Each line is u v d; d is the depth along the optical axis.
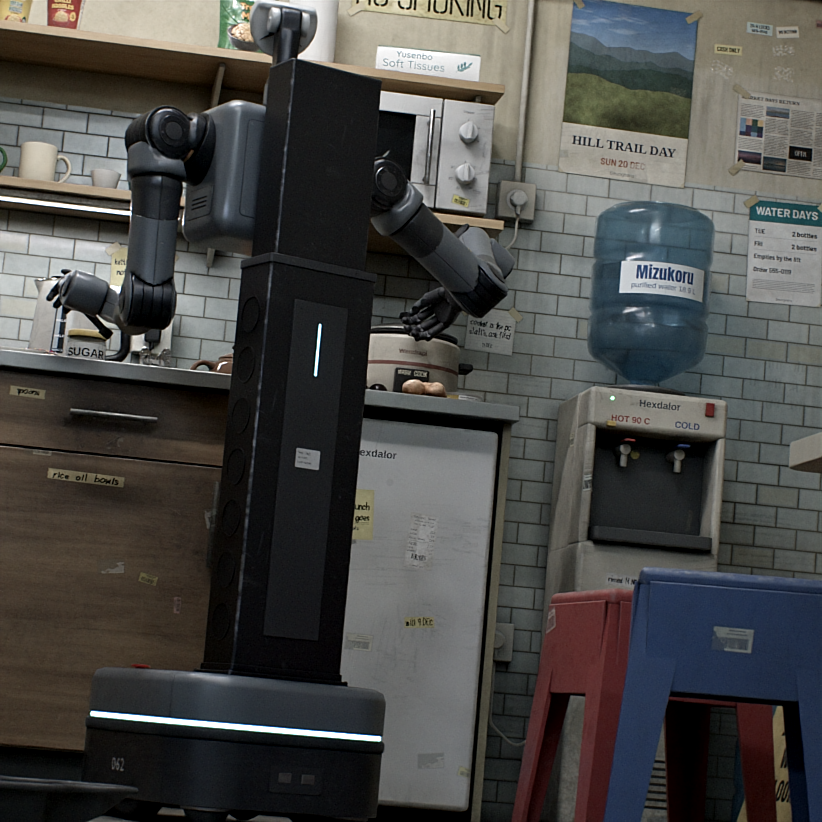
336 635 3.963
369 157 4.086
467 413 4.678
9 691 4.497
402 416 4.770
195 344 5.203
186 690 3.792
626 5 5.463
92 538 4.558
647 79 5.448
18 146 5.195
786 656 3.084
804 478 5.390
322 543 3.959
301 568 3.934
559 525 5.148
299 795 3.832
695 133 5.452
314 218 4.017
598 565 4.949
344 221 4.049
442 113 5.000
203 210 4.106
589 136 5.408
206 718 3.777
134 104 5.249
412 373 4.936
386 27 5.365
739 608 3.099
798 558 5.364
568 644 3.720
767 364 5.410
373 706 3.932
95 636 4.536
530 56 5.388
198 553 4.588
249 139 4.091
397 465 4.662
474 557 4.664
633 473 5.087
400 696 4.606
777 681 3.081
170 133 4.071
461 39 5.390
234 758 3.776
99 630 4.539
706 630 3.098
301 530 3.940
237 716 3.785
